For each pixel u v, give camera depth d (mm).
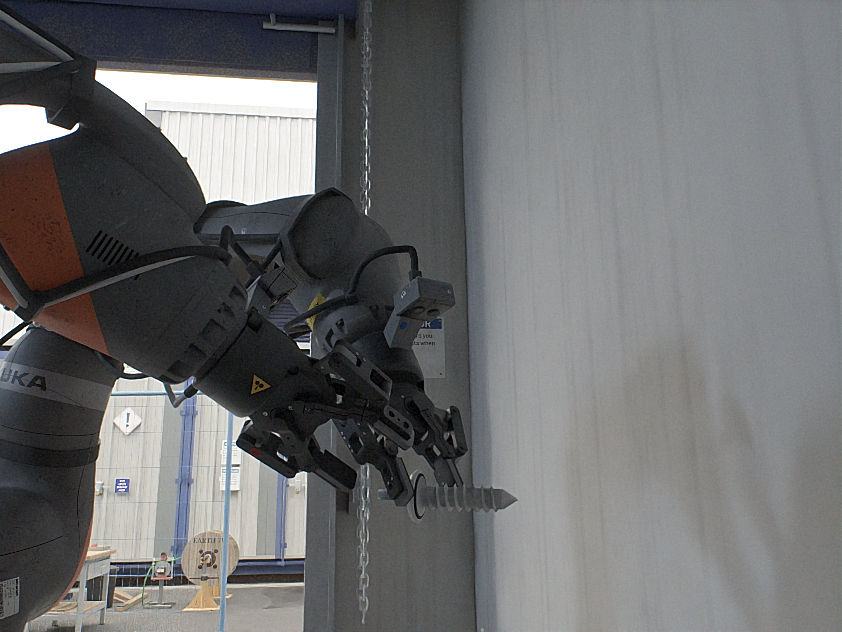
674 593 824
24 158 467
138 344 501
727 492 718
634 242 951
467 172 2147
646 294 911
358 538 1820
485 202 1886
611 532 1009
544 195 1360
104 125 480
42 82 429
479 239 1954
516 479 1523
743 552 689
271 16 2079
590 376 1102
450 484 646
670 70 858
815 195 596
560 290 1254
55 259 461
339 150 2034
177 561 9891
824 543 577
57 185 460
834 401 569
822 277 585
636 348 938
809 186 603
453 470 652
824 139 586
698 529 773
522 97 1533
